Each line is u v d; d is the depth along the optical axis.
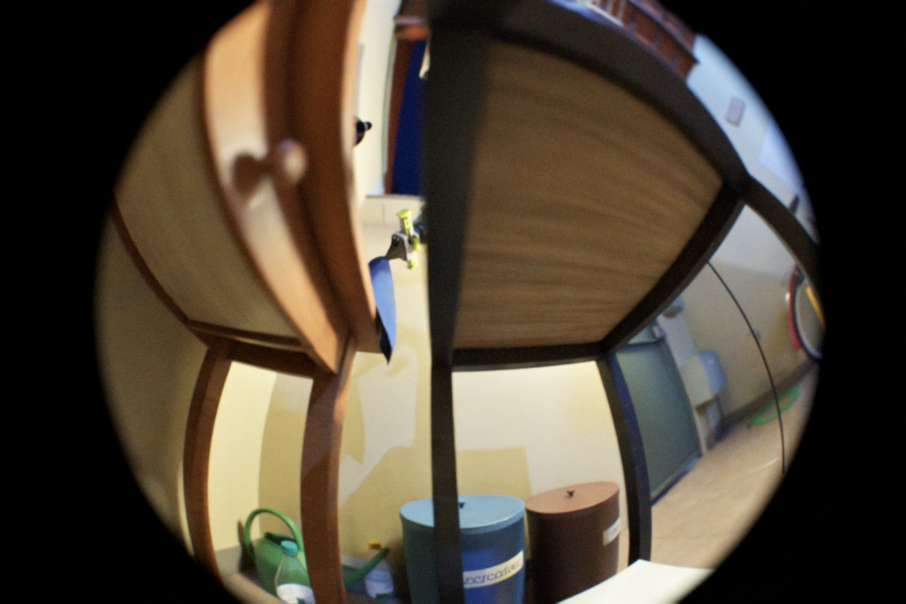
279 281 0.143
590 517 0.256
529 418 0.680
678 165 0.108
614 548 0.186
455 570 0.144
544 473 0.553
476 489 0.505
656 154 0.108
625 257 0.217
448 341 0.284
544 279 0.247
